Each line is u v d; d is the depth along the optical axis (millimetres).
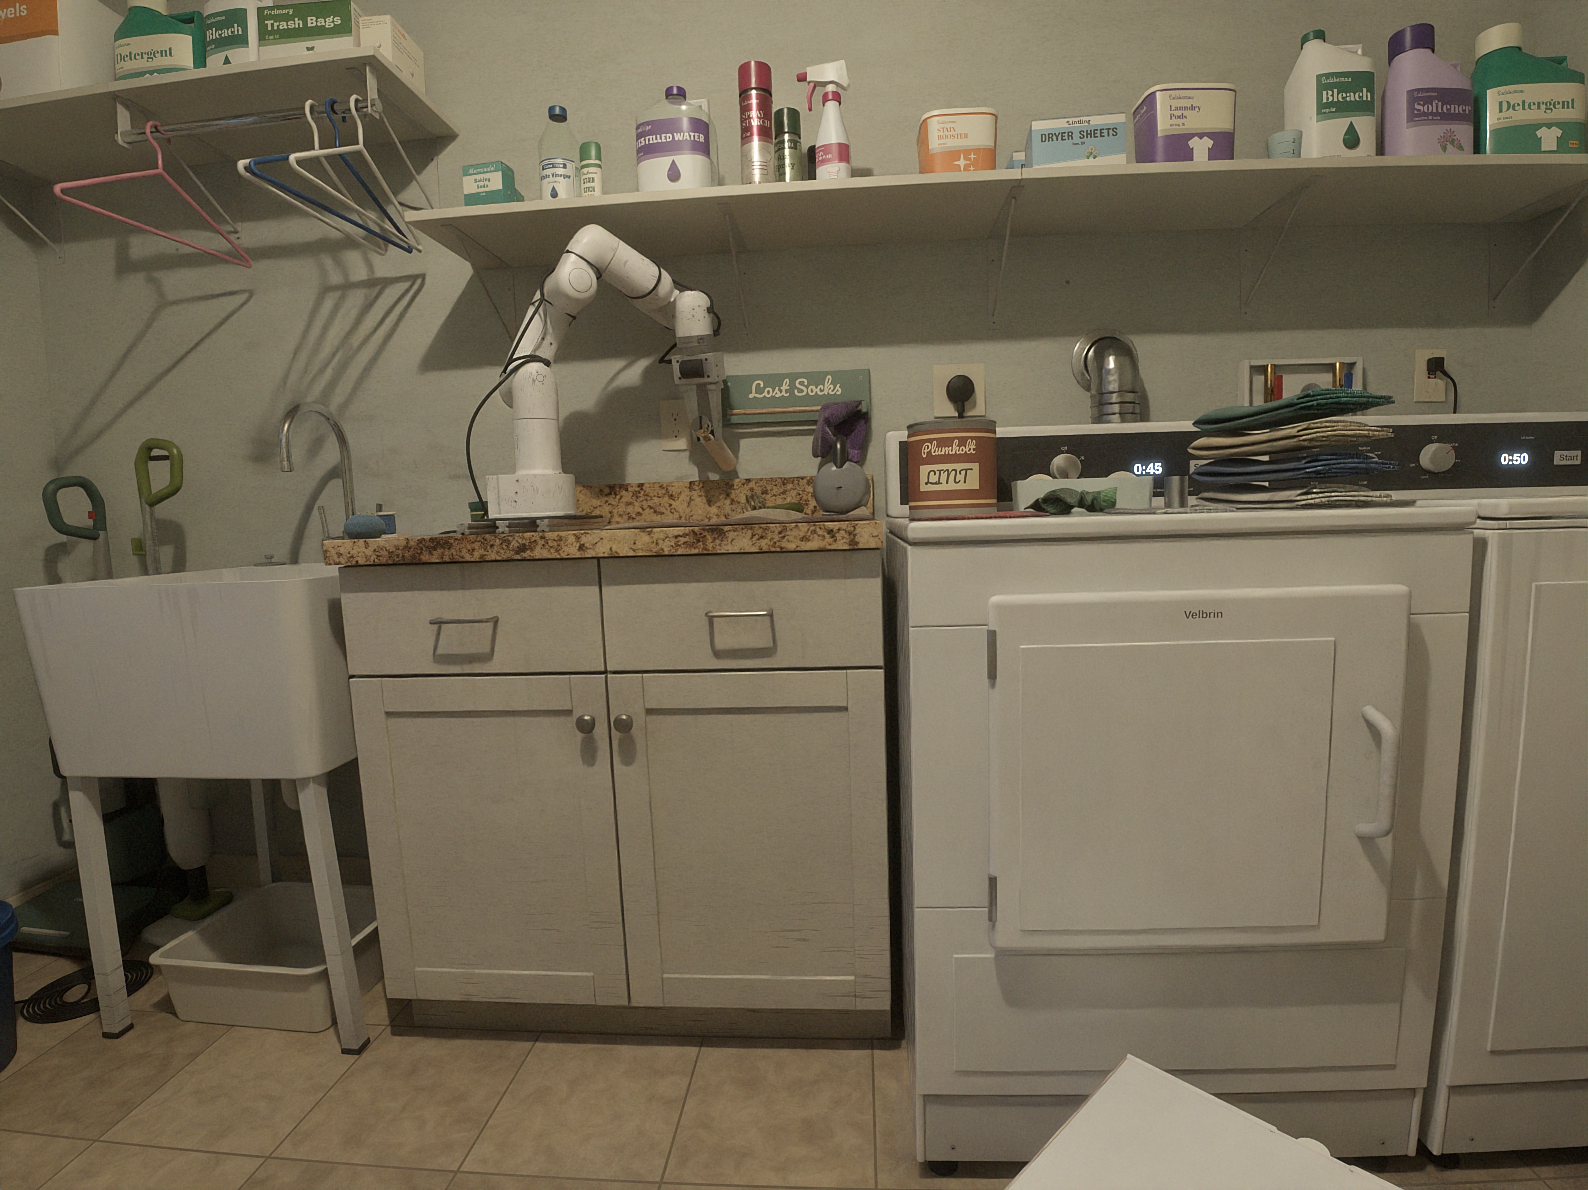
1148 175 1321
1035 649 875
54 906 1660
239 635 1181
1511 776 887
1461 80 1316
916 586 911
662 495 1714
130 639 1196
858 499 1290
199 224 1737
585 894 1245
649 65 1631
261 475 1795
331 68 1390
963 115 1365
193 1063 1259
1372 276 1579
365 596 1206
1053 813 895
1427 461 1360
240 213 1725
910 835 995
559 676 1199
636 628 1182
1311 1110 958
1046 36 1571
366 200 1705
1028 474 1430
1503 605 866
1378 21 1520
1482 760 888
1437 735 888
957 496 1261
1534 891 898
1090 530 884
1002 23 1574
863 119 1615
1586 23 1381
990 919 917
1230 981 936
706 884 1228
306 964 1557
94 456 1820
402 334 1734
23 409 1746
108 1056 1271
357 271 1725
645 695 1193
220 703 1204
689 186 1419
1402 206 1465
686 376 1516
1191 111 1344
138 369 1787
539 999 1265
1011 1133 989
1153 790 884
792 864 1215
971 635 913
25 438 1750
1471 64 1516
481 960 1272
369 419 1761
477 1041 1319
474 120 1669
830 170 1393
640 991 1250
